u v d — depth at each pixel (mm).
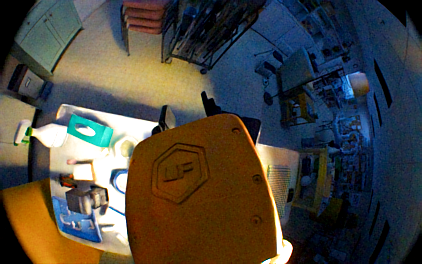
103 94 872
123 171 381
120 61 958
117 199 363
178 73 1282
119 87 962
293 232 2152
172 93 1235
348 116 4219
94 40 741
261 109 1828
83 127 263
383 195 899
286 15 1479
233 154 64
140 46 1070
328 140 3780
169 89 1222
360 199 2674
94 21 671
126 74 999
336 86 3255
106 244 271
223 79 1560
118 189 358
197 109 1351
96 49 779
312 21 1502
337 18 1043
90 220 261
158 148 77
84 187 290
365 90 604
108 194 347
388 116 896
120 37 931
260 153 738
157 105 1152
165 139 82
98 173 339
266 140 1806
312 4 1014
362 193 2683
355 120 3790
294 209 2137
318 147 3001
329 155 1415
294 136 2244
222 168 59
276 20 1690
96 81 822
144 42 1093
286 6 1422
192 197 51
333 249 2531
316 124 3068
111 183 363
